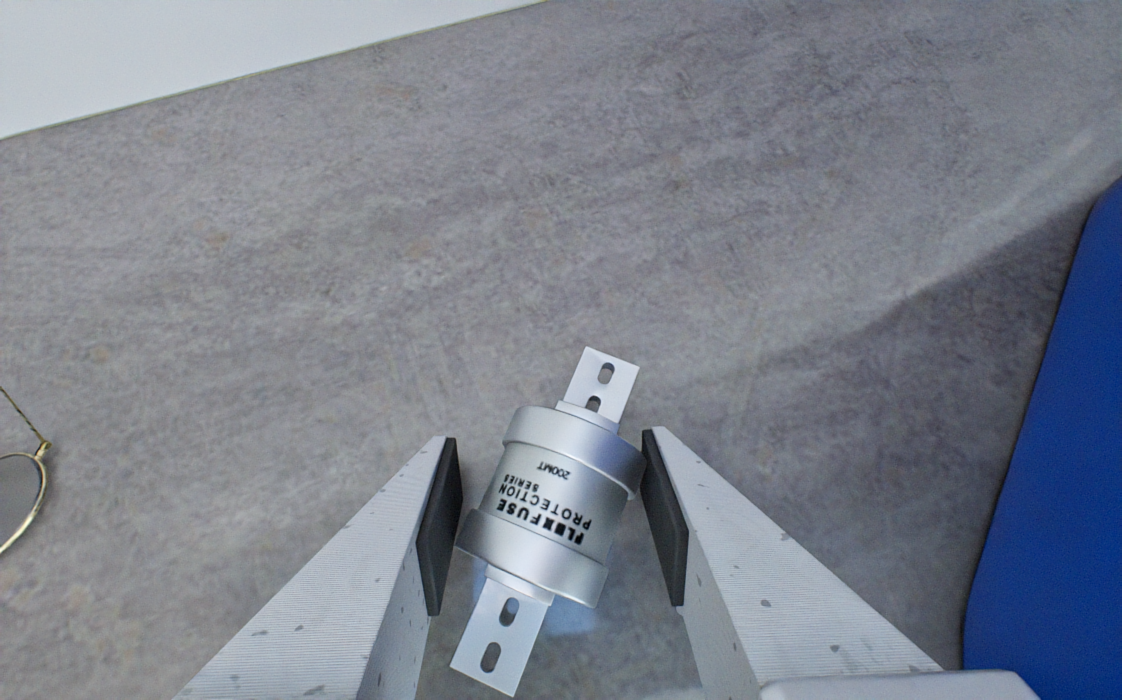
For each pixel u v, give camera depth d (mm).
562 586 93
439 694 111
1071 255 148
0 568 118
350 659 63
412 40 172
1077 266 141
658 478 99
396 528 86
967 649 111
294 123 160
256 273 143
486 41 172
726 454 129
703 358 137
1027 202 154
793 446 129
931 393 134
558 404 104
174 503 123
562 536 96
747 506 88
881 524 124
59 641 113
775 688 54
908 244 149
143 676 111
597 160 157
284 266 144
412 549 85
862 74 169
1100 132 163
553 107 163
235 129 159
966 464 128
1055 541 102
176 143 157
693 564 84
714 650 75
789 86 167
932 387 135
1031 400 130
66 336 136
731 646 67
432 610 92
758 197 153
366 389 133
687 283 144
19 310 139
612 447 101
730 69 169
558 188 153
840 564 121
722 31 175
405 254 146
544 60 170
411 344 137
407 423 130
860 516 124
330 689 60
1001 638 103
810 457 129
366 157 156
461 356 136
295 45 162
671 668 113
